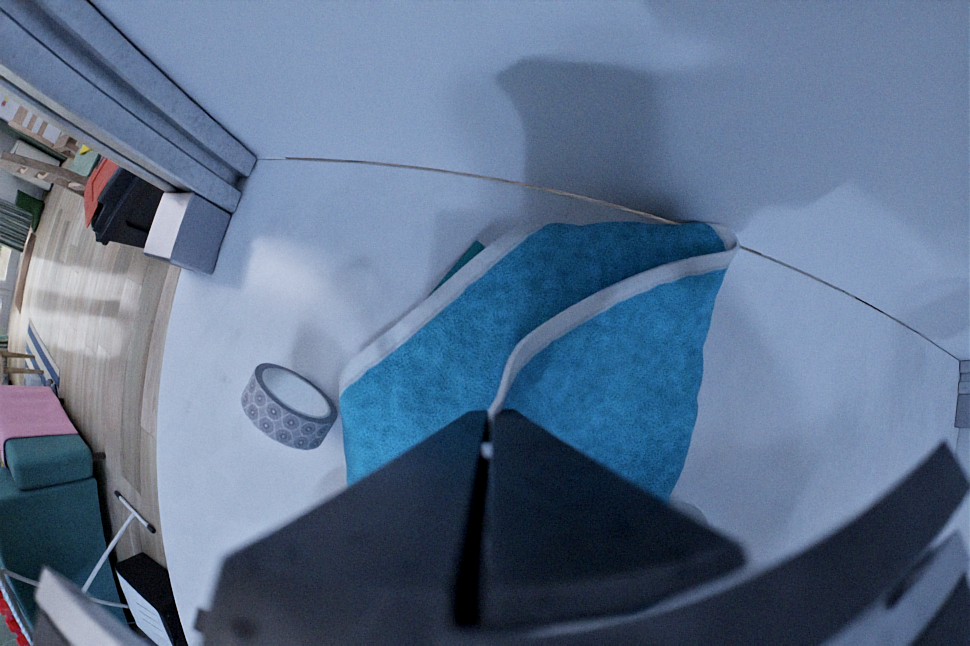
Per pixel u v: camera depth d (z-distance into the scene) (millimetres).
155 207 688
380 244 160
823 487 138
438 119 122
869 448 139
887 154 53
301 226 163
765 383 148
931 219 58
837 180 78
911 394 141
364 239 161
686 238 145
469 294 144
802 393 147
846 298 153
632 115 96
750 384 149
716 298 154
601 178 140
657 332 143
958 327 99
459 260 148
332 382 153
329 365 154
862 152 60
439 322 143
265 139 147
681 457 132
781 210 113
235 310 158
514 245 148
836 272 137
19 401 519
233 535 142
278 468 148
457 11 68
